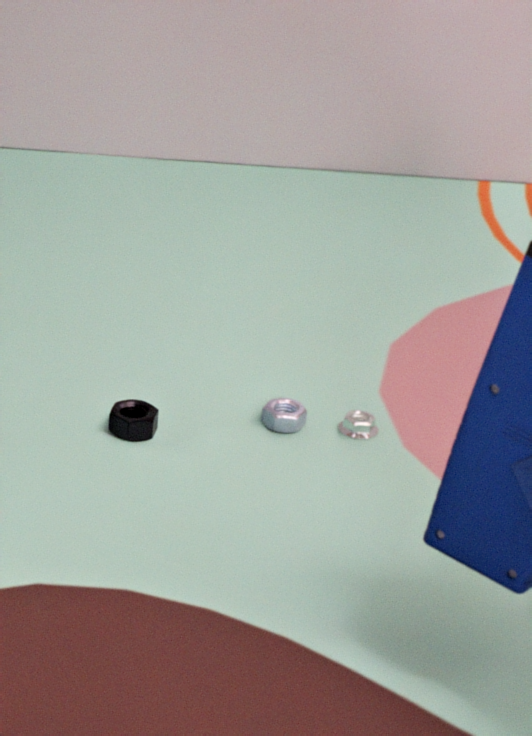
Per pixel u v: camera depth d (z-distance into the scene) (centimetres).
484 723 94.0
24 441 113.9
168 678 96.1
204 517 107.9
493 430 89.3
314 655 98.0
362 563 104.7
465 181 146.2
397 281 132.3
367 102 144.3
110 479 110.8
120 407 114.9
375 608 101.4
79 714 93.6
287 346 124.3
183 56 144.0
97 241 136.0
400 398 119.3
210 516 108.0
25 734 92.3
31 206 140.3
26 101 146.8
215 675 96.4
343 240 137.3
